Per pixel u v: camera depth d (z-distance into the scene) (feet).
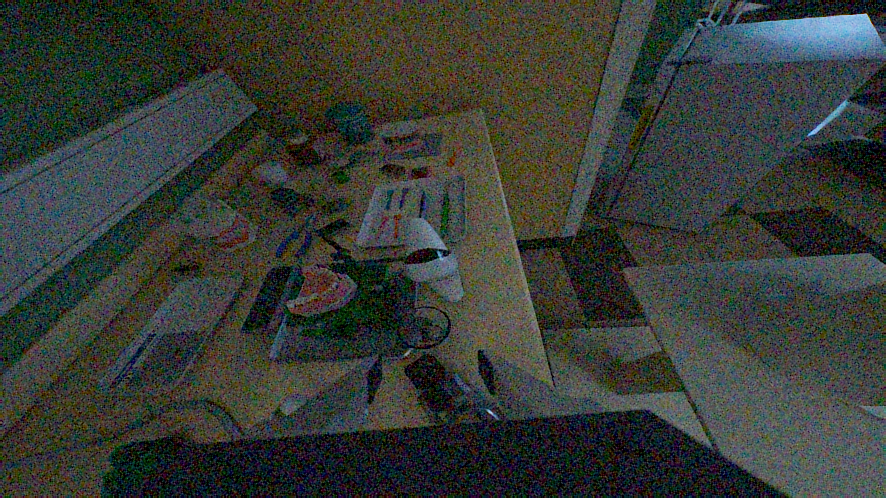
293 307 0.911
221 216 1.498
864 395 0.929
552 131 2.656
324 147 2.393
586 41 1.994
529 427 0.242
